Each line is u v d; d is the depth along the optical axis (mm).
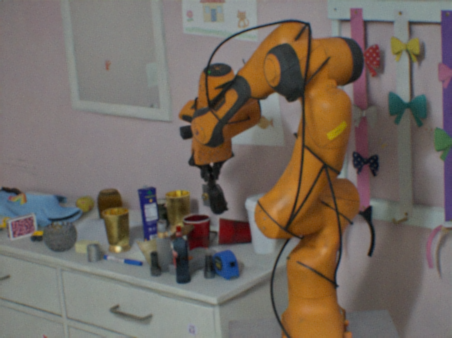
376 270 2975
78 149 3656
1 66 3812
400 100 2737
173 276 2905
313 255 2394
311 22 2908
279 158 3098
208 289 2795
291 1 2934
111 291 3023
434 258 2843
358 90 2824
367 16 2752
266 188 3158
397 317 2969
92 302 3090
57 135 3709
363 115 2816
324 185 2304
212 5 3115
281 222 2318
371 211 2860
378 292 2990
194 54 3209
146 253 2951
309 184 2299
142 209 3159
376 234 2945
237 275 2857
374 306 3011
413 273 2898
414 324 2938
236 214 3261
